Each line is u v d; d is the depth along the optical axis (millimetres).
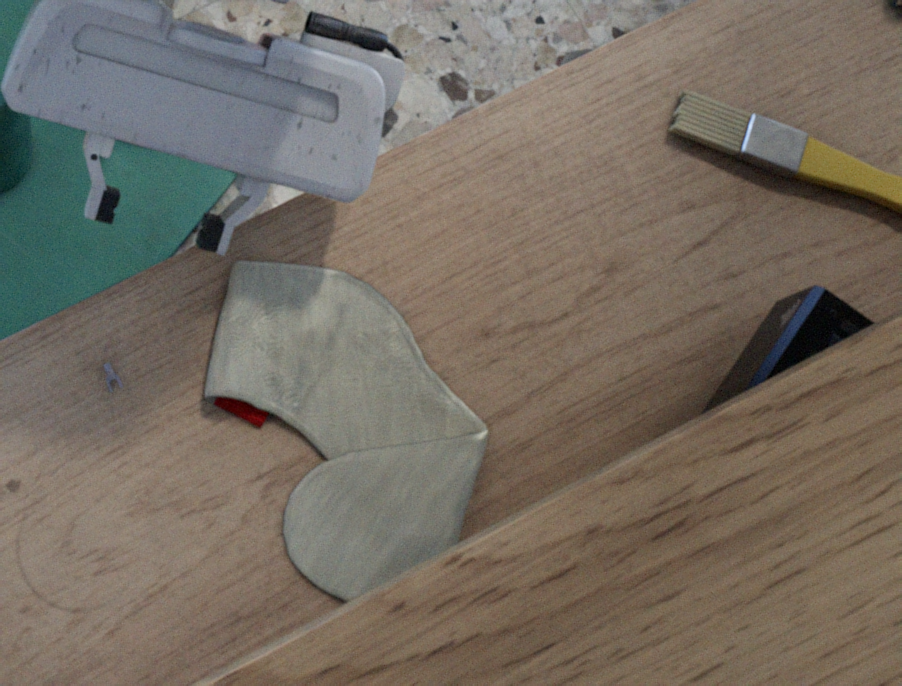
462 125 891
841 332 776
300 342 851
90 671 808
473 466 823
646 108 894
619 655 431
